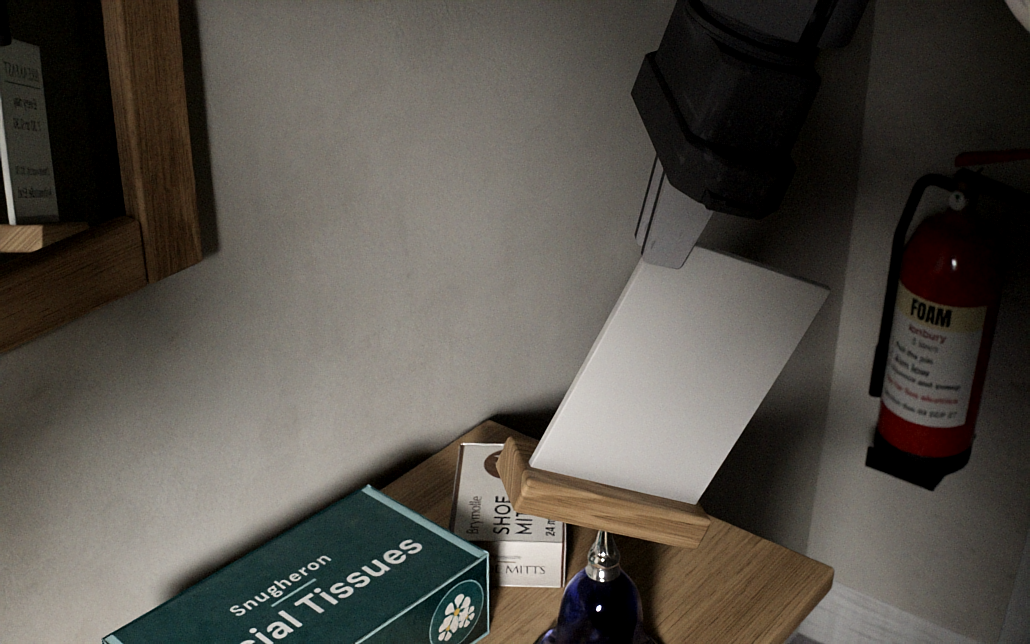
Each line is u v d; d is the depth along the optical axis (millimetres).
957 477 1795
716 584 954
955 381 1591
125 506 873
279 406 967
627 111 1223
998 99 1557
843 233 1744
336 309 986
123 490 867
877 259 1755
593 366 691
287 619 815
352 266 986
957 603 1869
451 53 1001
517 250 1150
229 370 915
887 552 1921
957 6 1546
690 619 920
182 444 899
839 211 1710
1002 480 1748
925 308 1565
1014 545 1770
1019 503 1742
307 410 994
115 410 842
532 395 1240
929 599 1900
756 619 919
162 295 846
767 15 543
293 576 853
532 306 1195
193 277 863
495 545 938
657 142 607
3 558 800
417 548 880
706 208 572
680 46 605
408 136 991
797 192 1584
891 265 1635
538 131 1121
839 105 1611
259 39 845
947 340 1566
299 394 981
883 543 1920
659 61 629
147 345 848
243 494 964
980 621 1853
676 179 581
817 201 1641
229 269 887
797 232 1618
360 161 958
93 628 880
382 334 1038
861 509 1924
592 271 1259
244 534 978
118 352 830
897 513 1884
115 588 886
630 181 1265
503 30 1042
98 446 839
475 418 1176
